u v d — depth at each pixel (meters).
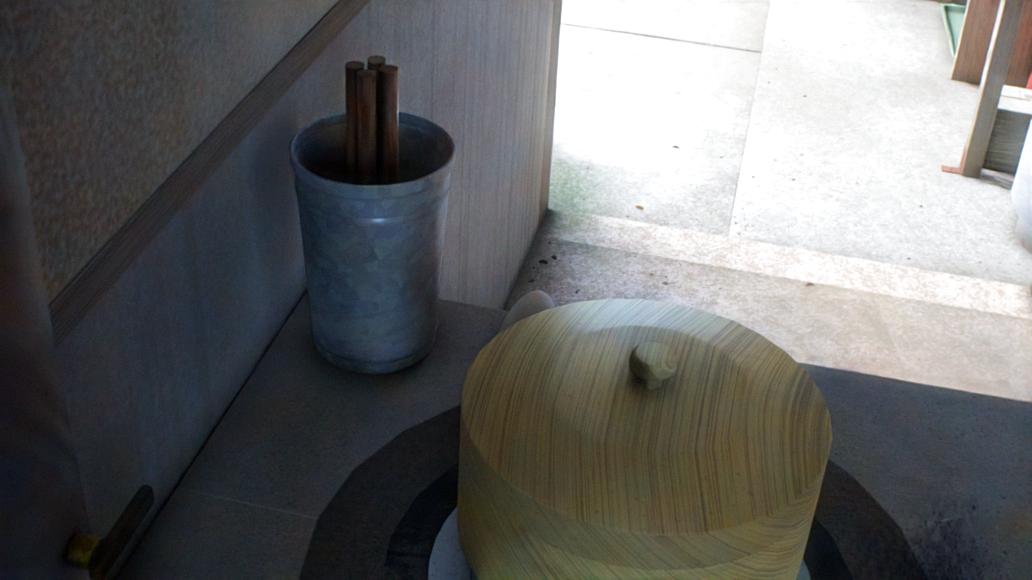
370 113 1.058
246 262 1.105
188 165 0.952
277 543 0.982
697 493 0.789
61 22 0.747
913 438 1.123
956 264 2.626
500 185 2.171
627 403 0.844
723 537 0.778
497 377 0.878
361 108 1.056
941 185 2.907
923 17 3.779
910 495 1.061
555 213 2.714
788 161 2.963
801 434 0.844
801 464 0.822
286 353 1.182
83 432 0.861
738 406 0.849
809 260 2.609
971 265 2.625
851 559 0.996
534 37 2.246
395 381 1.156
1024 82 3.359
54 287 0.792
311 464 1.059
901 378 2.292
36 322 0.517
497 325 1.235
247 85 1.040
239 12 0.999
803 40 3.571
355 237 1.073
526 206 2.461
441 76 1.655
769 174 2.905
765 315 2.438
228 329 1.090
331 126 1.146
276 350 1.185
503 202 2.223
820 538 1.014
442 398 1.139
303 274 1.257
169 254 0.950
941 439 1.123
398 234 1.077
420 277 1.120
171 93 0.907
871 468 1.087
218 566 0.959
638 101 3.185
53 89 0.750
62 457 0.557
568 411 0.837
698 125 3.092
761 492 0.797
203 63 0.951
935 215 2.790
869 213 2.782
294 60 1.128
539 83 2.373
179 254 0.968
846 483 1.070
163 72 0.889
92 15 0.780
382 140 1.085
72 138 0.783
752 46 3.513
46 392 0.533
